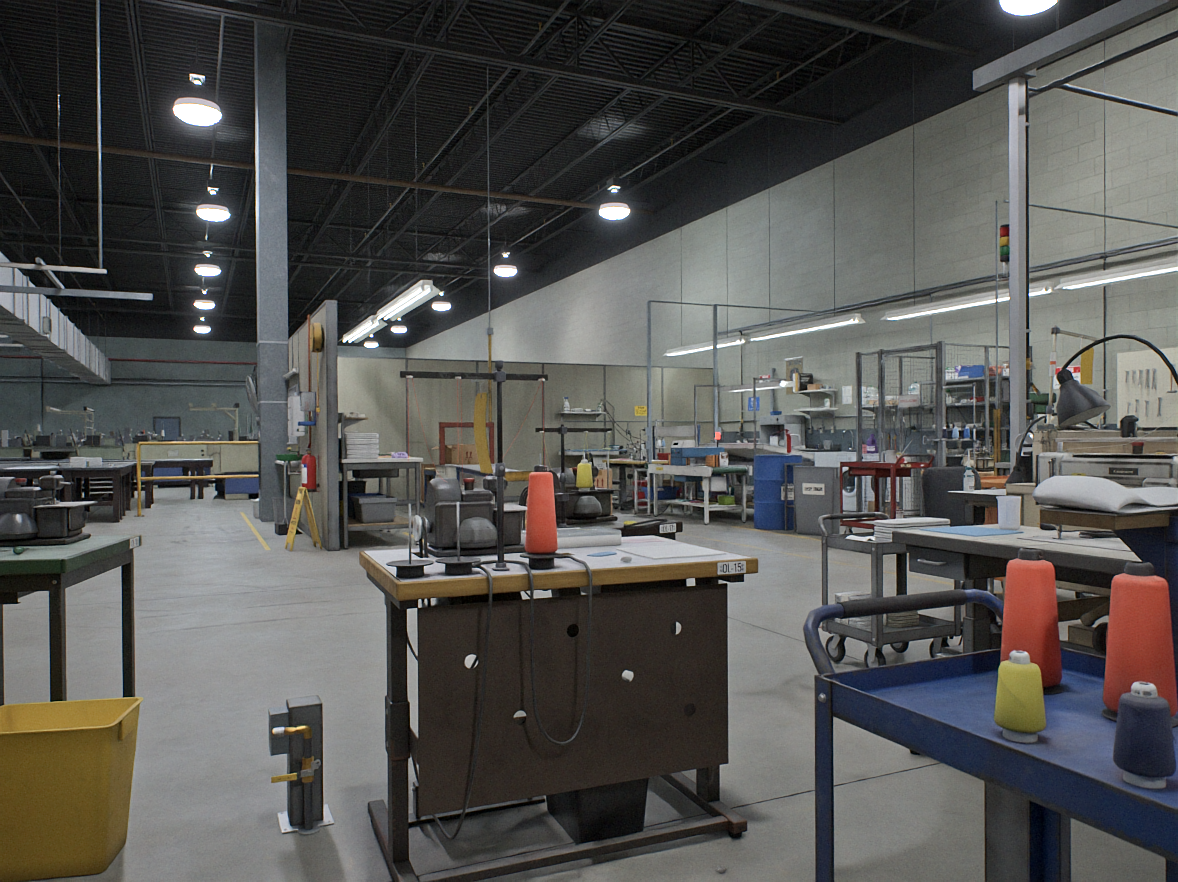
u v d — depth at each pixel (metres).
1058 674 1.384
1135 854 2.250
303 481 9.073
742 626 5.017
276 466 11.857
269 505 11.821
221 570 7.350
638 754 2.256
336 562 7.790
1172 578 1.705
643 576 2.186
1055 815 1.538
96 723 2.364
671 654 2.292
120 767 2.252
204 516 12.735
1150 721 1.003
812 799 2.606
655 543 2.659
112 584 6.659
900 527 3.991
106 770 2.166
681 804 2.576
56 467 11.939
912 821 2.452
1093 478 1.726
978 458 8.068
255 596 6.100
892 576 6.793
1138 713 1.010
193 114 11.260
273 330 11.834
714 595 2.341
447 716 2.062
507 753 2.120
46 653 4.483
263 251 11.776
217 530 10.695
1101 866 2.188
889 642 3.913
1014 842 1.875
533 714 2.145
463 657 2.076
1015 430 4.934
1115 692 1.244
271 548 8.847
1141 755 1.005
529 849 2.299
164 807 2.580
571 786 2.184
